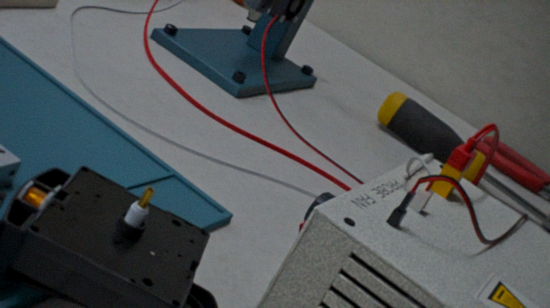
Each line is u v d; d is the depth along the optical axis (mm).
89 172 296
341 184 500
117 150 394
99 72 479
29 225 249
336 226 293
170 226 293
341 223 294
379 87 784
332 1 895
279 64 650
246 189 433
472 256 328
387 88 796
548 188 706
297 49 761
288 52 735
